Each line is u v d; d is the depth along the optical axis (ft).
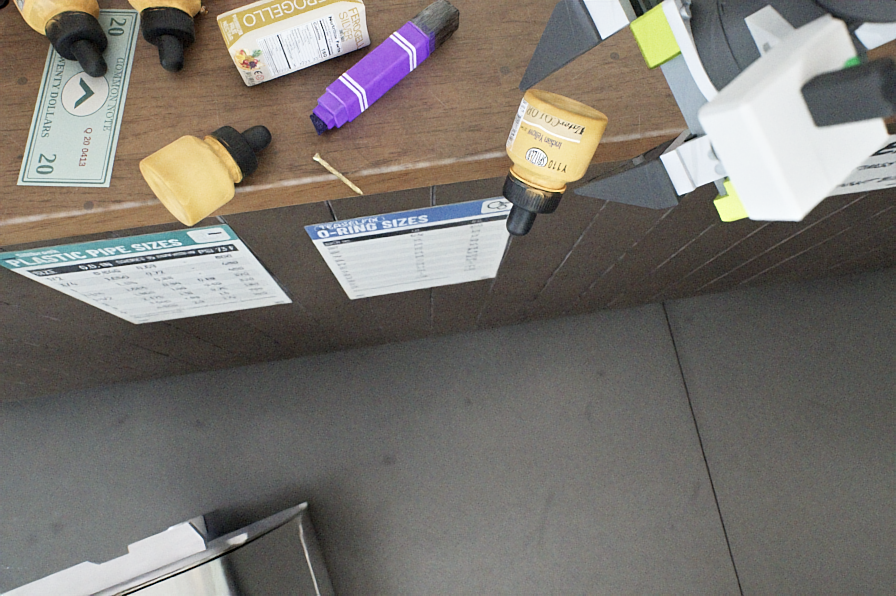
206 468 3.992
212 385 4.148
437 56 1.386
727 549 3.891
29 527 3.875
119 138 1.316
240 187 1.288
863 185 2.180
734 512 3.956
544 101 0.961
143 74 1.363
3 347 2.500
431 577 3.822
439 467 4.014
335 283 2.356
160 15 1.266
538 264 2.561
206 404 4.111
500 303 3.224
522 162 1.013
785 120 0.428
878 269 4.452
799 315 4.344
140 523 3.890
